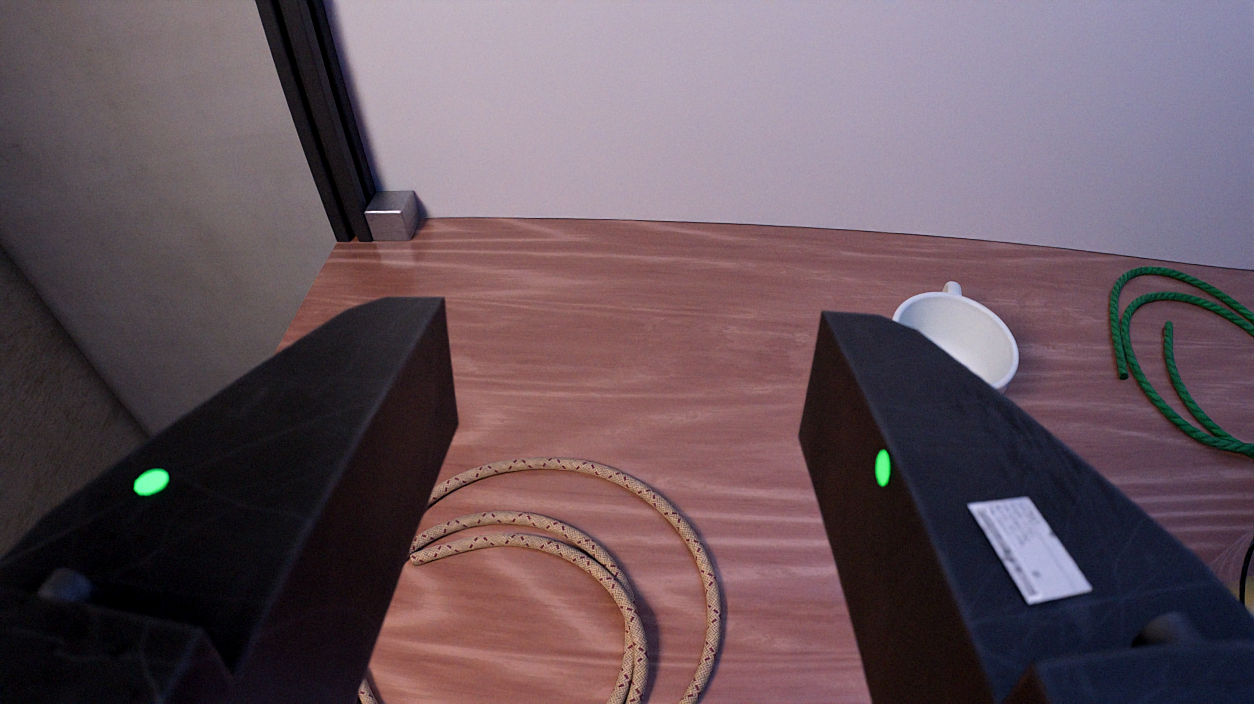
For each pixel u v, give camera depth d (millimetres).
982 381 88
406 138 588
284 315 1016
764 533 414
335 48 522
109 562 54
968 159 543
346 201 597
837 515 92
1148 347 502
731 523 420
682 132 562
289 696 54
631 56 514
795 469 445
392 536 84
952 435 76
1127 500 64
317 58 495
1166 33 417
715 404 485
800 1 463
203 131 763
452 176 616
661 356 519
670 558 406
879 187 579
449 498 440
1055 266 578
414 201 634
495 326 548
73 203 857
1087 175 530
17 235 912
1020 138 518
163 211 865
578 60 521
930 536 61
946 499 66
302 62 491
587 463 446
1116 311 523
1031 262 582
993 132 519
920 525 64
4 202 858
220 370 1142
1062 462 71
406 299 106
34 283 1001
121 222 884
